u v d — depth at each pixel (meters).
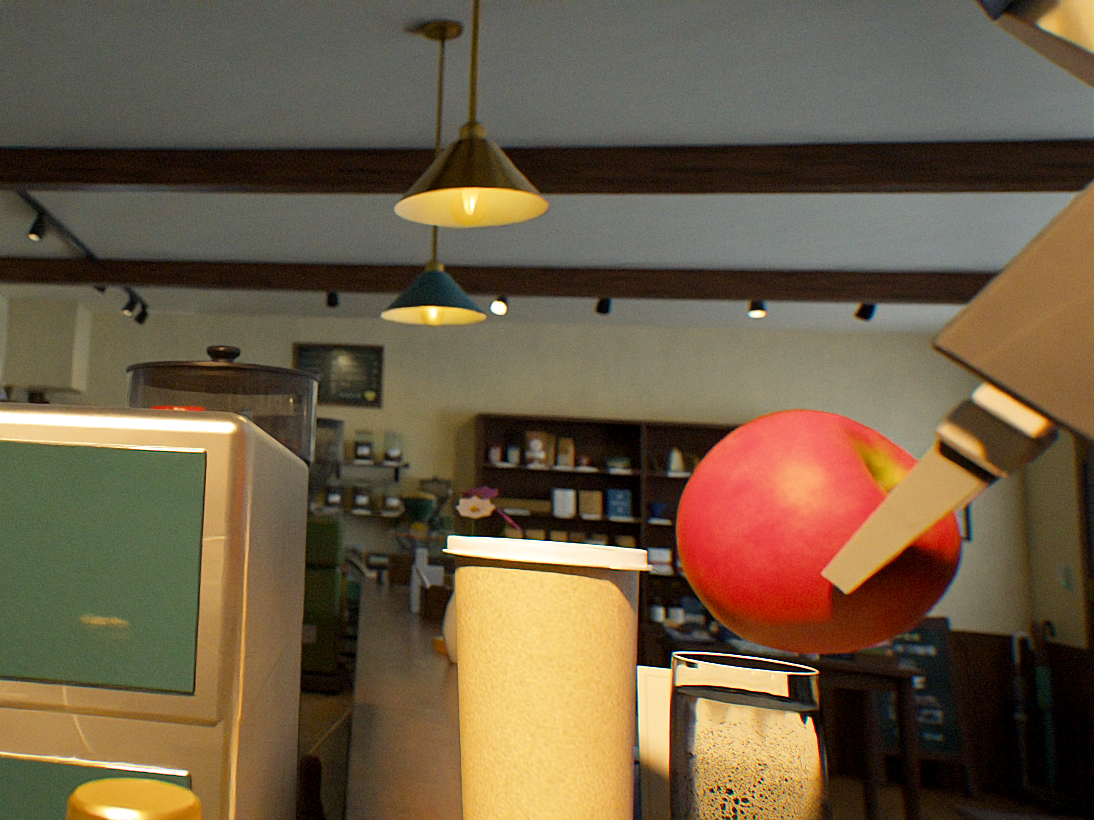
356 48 2.991
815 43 2.855
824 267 5.169
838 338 6.715
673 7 2.686
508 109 3.380
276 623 0.597
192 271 5.718
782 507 0.321
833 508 0.315
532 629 0.497
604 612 0.496
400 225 4.795
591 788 0.488
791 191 3.626
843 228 4.513
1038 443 0.275
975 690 6.362
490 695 0.506
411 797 0.834
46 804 0.438
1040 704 6.035
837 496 0.315
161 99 3.445
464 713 0.523
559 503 6.637
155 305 7.140
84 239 5.398
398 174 3.765
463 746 0.524
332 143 3.769
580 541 6.694
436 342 7.093
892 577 0.313
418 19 2.801
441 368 7.065
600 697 0.493
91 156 3.960
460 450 6.977
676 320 6.648
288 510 0.661
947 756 6.160
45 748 0.444
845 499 0.315
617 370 6.890
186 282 5.715
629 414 6.844
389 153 3.780
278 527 0.591
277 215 4.740
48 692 0.446
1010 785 6.234
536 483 6.867
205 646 0.438
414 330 7.126
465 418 6.999
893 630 0.323
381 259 5.462
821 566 0.315
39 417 0.463
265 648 0.534
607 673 0.495
